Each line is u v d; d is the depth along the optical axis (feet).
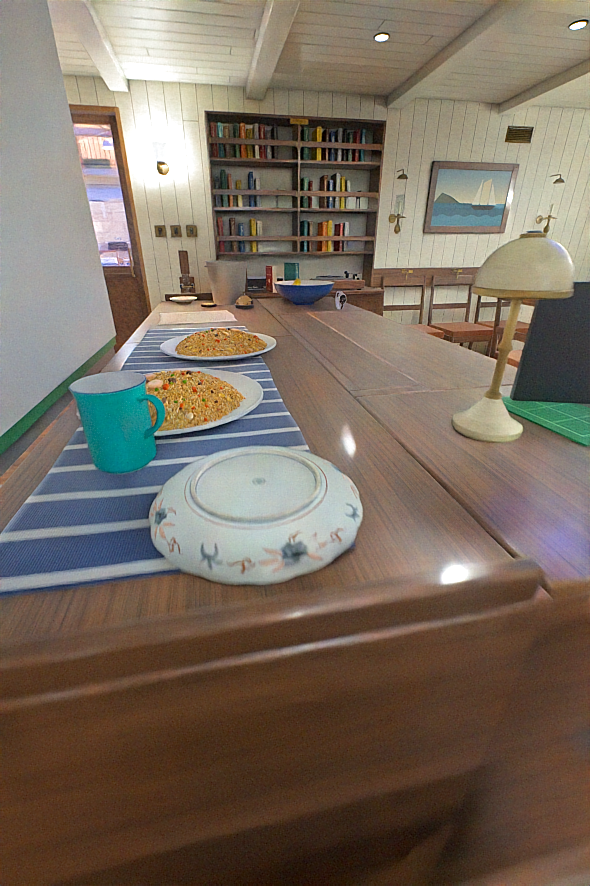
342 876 1.574
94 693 0.765
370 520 1.223
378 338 3.689
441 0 5.768
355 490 1.292
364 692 0.987
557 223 11.601
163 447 1.668
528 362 2.039
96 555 1.075
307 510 1.119
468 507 1.287
